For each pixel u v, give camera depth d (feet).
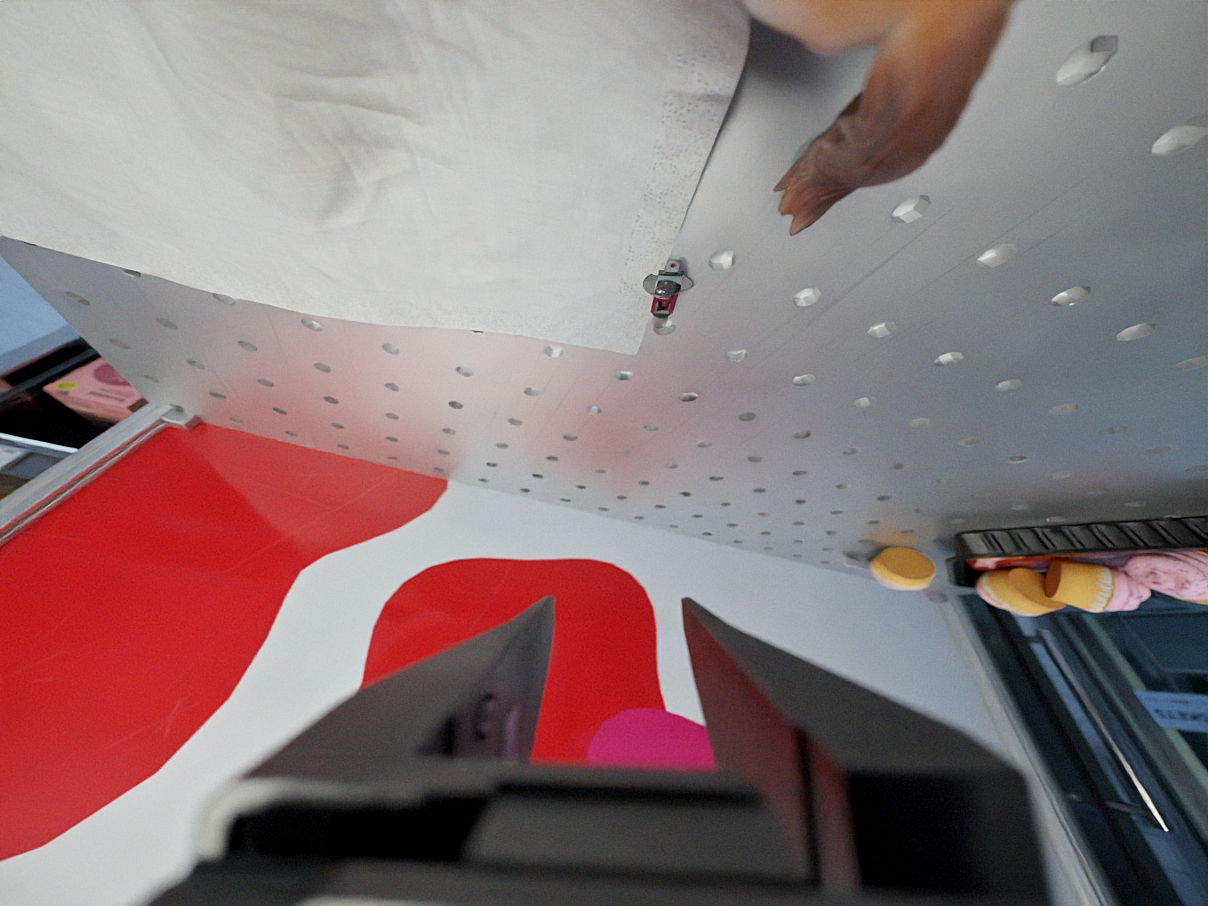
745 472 1.201
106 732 0.852
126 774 0.826
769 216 0.550
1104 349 0.674
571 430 1.107
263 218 0.640
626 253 0.620
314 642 1.074
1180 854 4.515
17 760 0.790
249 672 0.991
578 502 1.581
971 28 0.181
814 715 0.177
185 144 0.553
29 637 0.898
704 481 1.287
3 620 0.900
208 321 0.883
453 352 0.877
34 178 0.620
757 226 0.563
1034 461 0.978
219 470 1.261
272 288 0.770
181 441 1.276
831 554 1.773
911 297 0.631
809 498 1.305
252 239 0.677
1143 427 0.828
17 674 0.858
